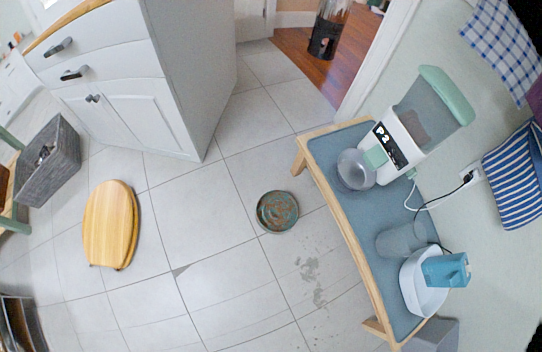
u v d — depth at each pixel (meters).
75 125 1.015
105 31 0.268
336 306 0.693
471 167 0.346
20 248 0.665
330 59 1.238
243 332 0.656
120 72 0.410
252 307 0.695
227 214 0.826
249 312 0.687
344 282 0.729
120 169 0.891
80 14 0.196
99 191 0.777
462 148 0.368
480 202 0.331
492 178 0.238
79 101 0.553
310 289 0.722
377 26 1.803
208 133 0.886
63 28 0.213
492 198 0.276
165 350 0.603
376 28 1.752
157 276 0.722
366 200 0.581
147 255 0.751
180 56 0.450
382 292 0.475
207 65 0.641
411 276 0.419
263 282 0.732
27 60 0.261
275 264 0.759
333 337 0.641
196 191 0.858
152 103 0.535
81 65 0.366
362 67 0.645
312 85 1.123
